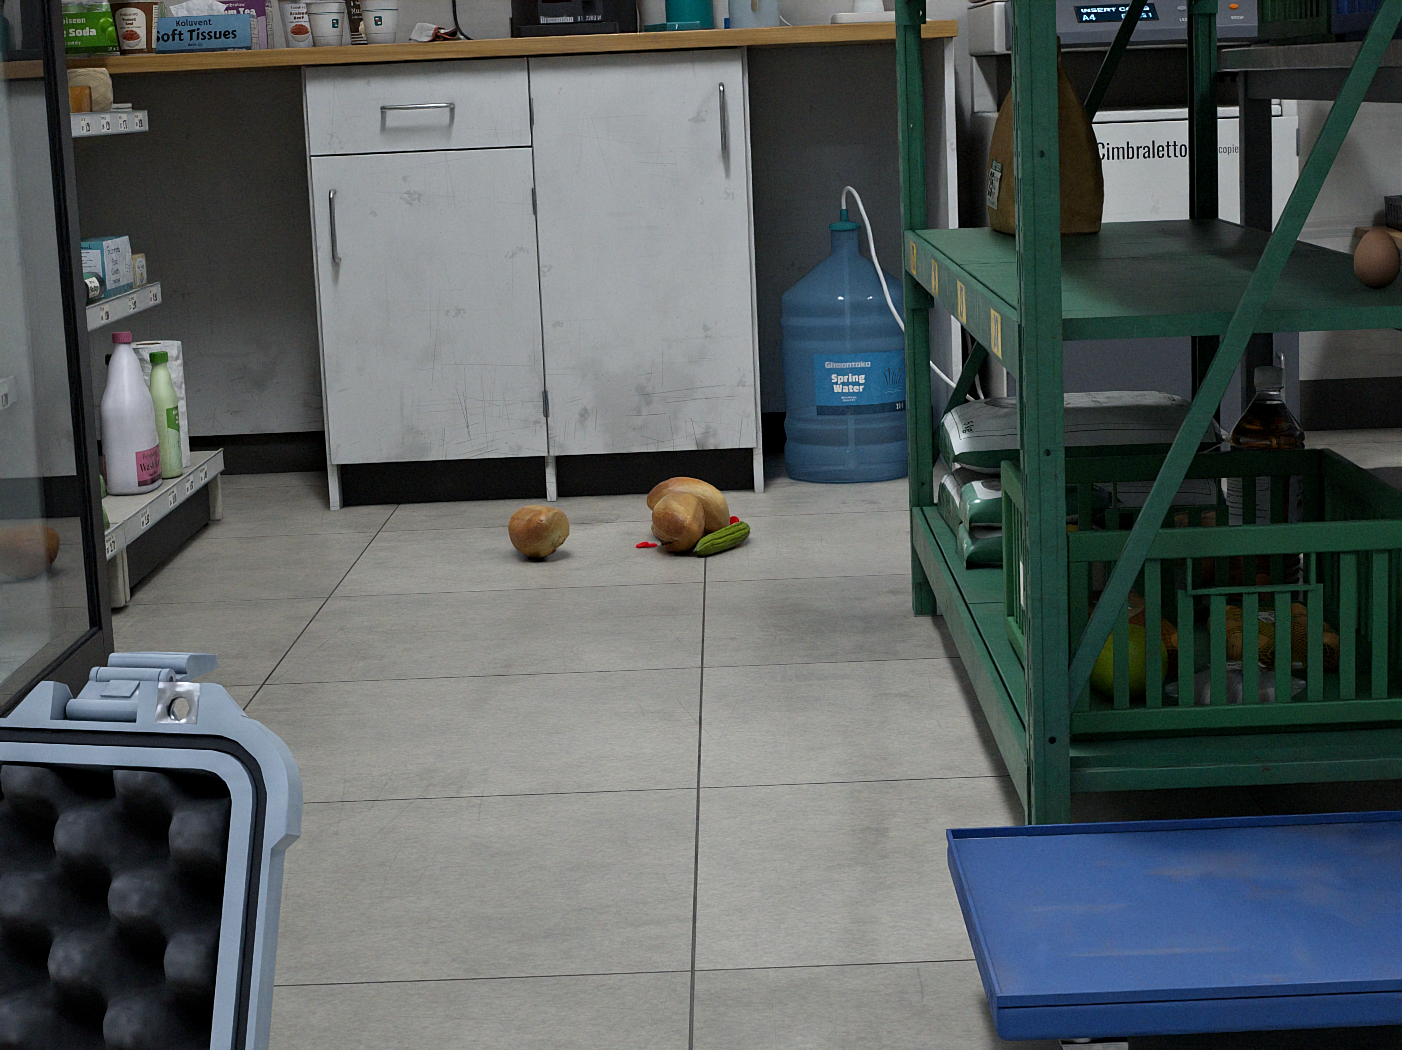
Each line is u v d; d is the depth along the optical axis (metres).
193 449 5.425
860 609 3.787
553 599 3.958
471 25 5.267
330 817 2.807
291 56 4.705
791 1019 2.144
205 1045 0.992
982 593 3.058
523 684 3.399
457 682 3.427
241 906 0.975
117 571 3.975
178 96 5.270
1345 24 2.915
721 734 3.095
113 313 4.358
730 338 4.824
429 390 4.844
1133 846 2.143
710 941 2.349
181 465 4.476
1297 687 2.425
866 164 5.287
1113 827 2.186
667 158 4.765
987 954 1.872
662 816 2.758
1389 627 2.495
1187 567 2.325
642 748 3.045
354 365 4.837
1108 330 2.248
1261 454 2.756
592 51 4.702
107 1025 0.976
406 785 2.925
